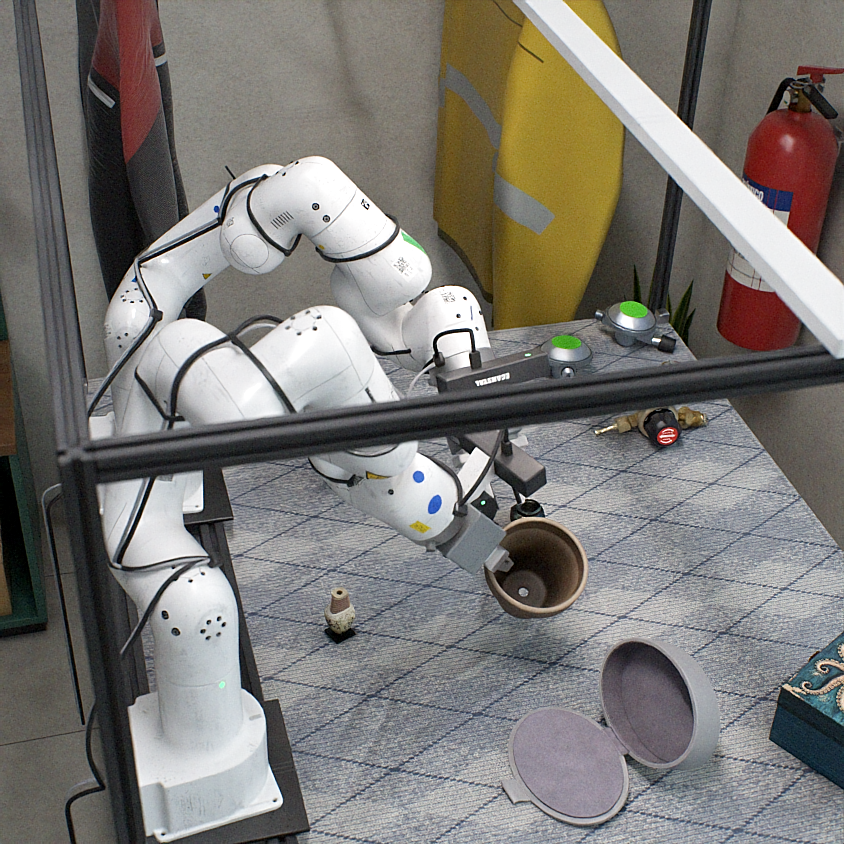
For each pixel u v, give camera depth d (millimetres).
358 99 2706
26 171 2610
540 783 1477
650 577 1757
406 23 2642
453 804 1463
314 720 1550
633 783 1493
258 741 1379
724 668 1634
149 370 1250
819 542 1822
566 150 2241
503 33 2251
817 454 2743
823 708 1474
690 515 1858
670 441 1957
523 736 1525
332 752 1514
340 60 2650
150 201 2028
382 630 1667
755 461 1958
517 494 1603
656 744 1512
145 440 798
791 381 888
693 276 3177
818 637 1680
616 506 1869
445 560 1771
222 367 1196
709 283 3103
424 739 1533
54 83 2528
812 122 2408
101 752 2586
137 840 977
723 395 878
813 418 2739
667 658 1525
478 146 2476
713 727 1452
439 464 1430
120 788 943
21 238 2685
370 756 1512
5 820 2457
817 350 895
